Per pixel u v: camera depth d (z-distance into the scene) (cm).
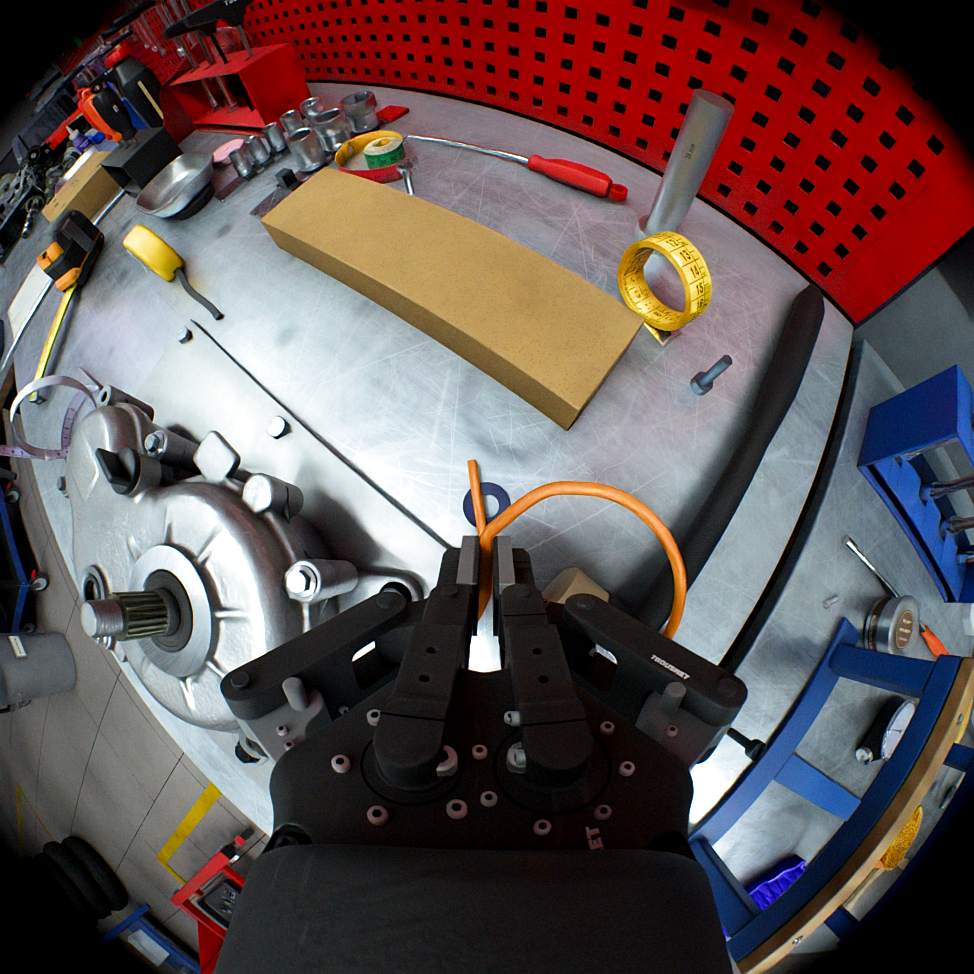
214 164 29.5
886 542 20.3
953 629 17.1
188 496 14.2
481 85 26.3
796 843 15.7
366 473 22.0
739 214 23.4
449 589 11.4
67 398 25.9
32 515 125.6
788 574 21.3
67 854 62.0
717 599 19.4
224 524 13.8
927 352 17.9
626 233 24.2
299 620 14.4
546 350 18.9
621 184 25.3
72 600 114.8
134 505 14.3
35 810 86.0
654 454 21.1
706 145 13.8
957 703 6.3
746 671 20.0
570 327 19.1
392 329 23.6
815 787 16.6
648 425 21.5
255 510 15.1
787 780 17.2
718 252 23.6
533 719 6.3
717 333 22.3
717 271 23.2
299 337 24.0
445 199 25.7
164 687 12.7
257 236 26.6
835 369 21.3
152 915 74.2
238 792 18.5
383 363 23.2
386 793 5.4
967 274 9.4
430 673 7.8
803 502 19.9
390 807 5.1
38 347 28.7
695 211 24.5
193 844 91.0
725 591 19.4
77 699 105.6
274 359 23.9
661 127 21.0
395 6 18.6
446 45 22.6
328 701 8.9
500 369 20.5
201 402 22.9
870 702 17.8
